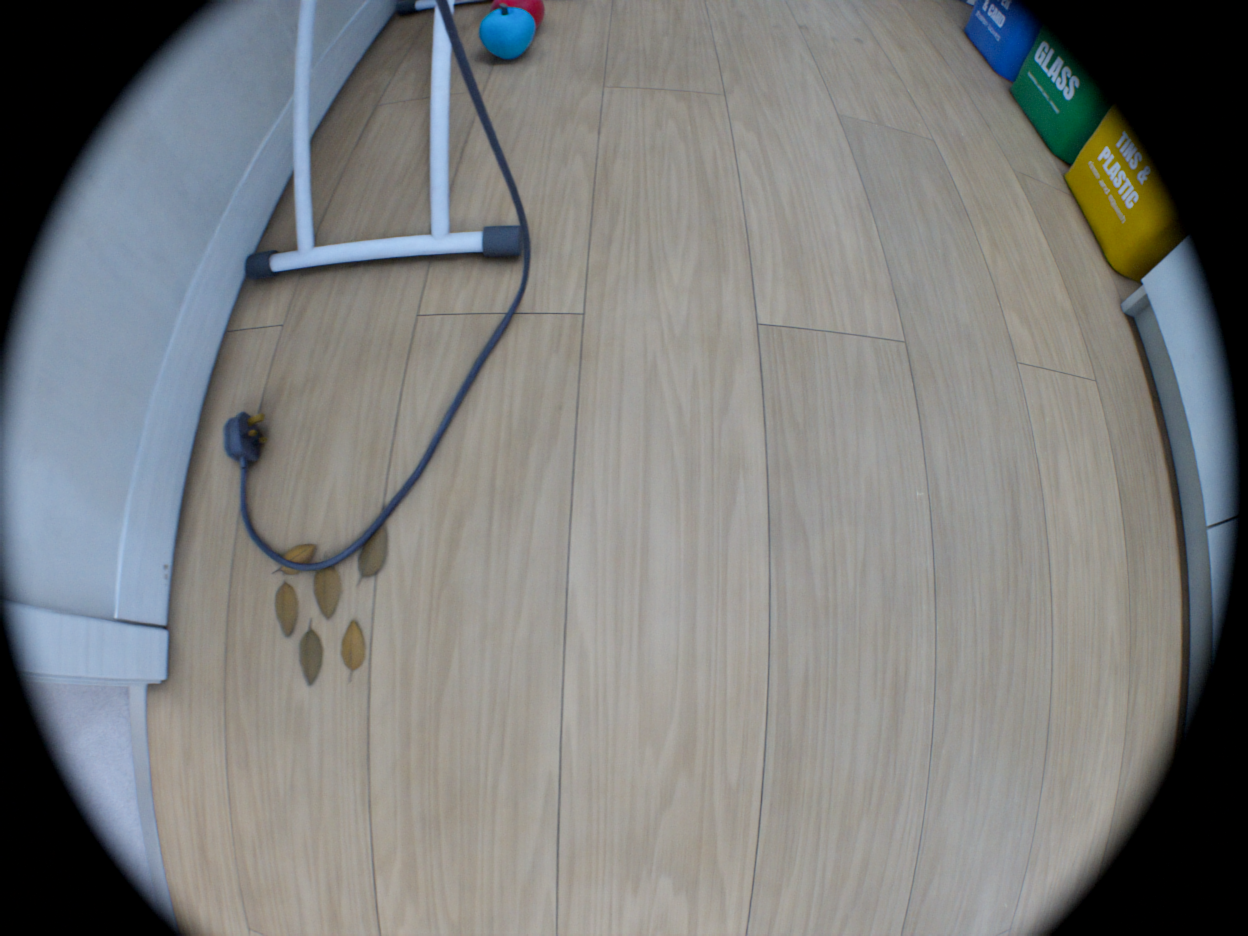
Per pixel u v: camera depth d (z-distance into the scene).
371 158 0.677
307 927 0.399
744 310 0.599
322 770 0.459
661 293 0.604
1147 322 0.602
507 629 0.505
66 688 0.452
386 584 0.514
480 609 0.509
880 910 0.416
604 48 0.755
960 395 0.577
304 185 0.546
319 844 0.434
